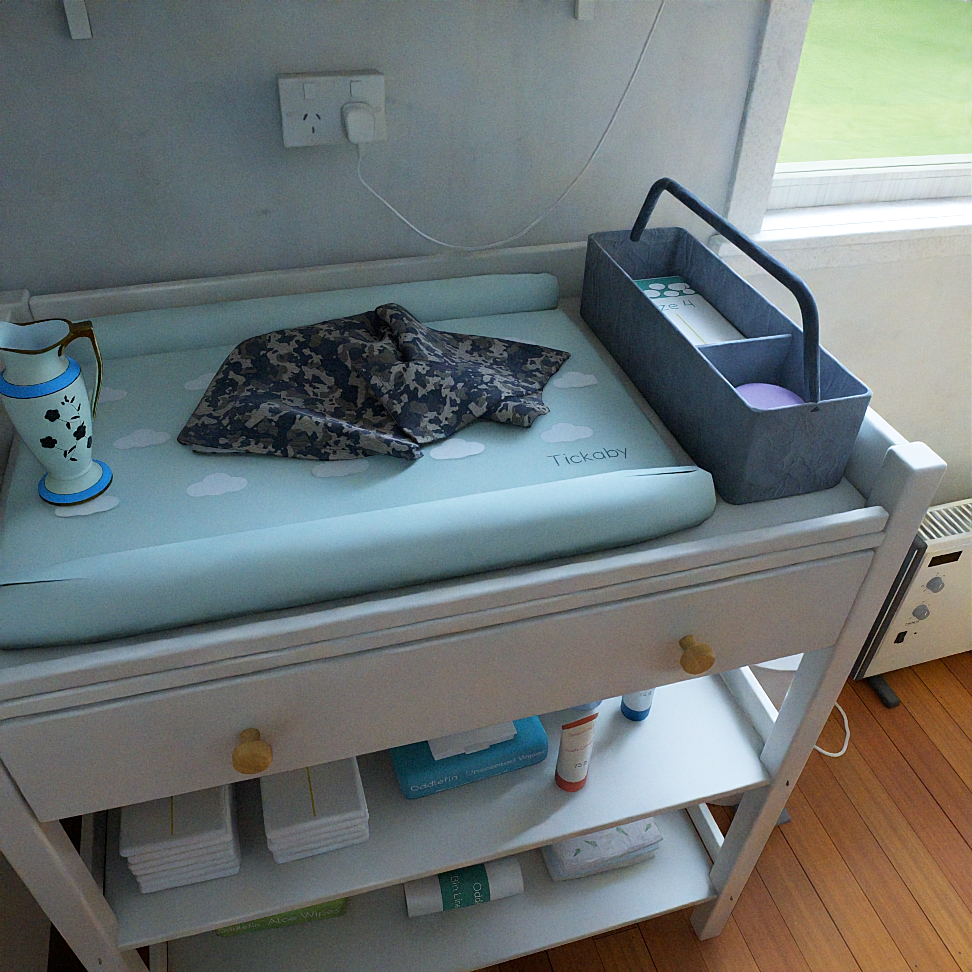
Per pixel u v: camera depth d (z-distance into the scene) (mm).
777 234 1193
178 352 939
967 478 1722
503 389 851
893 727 1681
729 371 865
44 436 685
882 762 1618
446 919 1215
